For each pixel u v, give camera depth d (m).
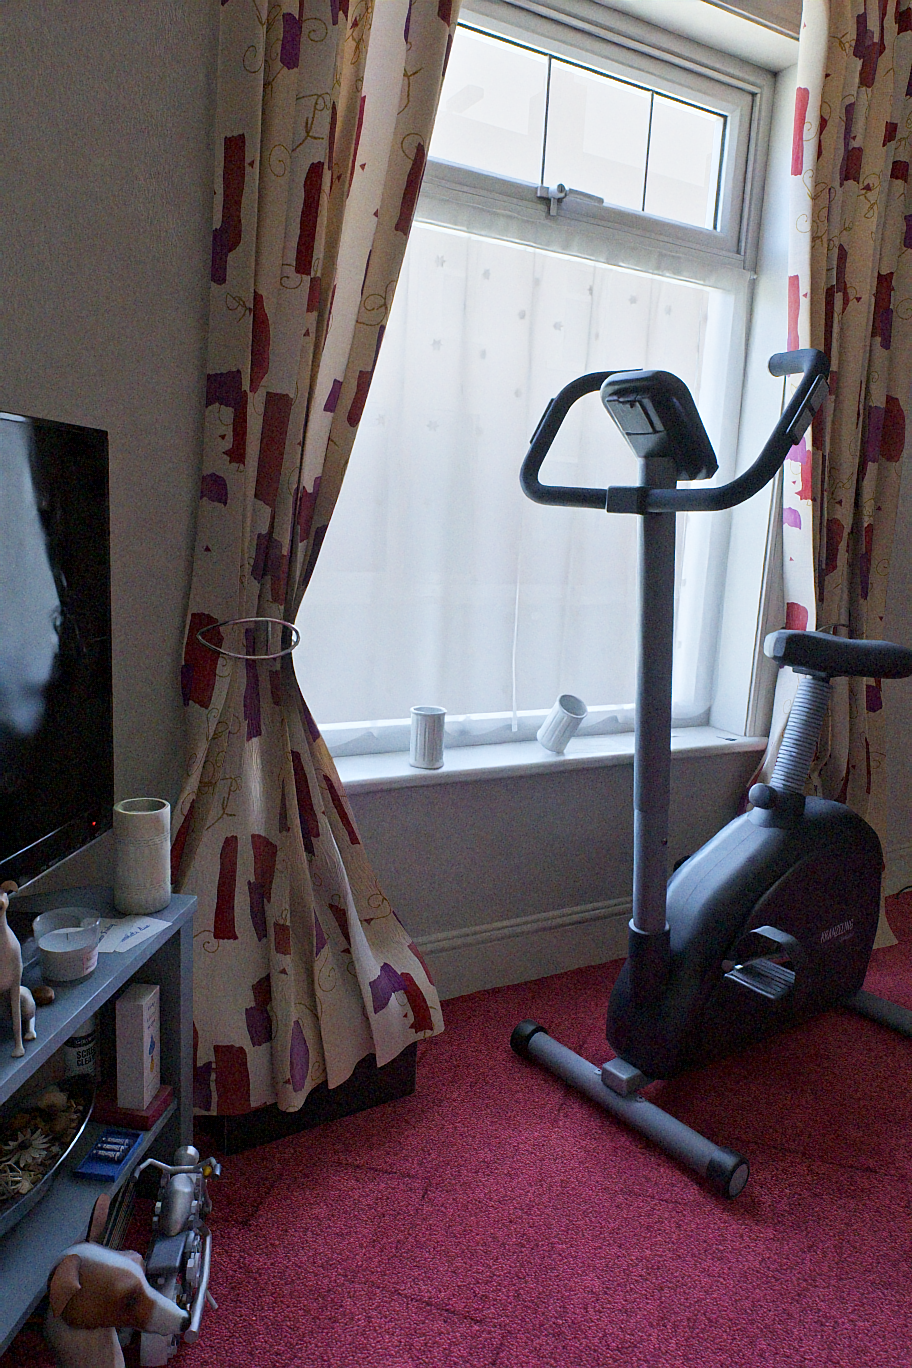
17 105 1.403
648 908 1.638
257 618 1.602
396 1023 1.658
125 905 1.327
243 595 1.594
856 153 2.024
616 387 1.421
